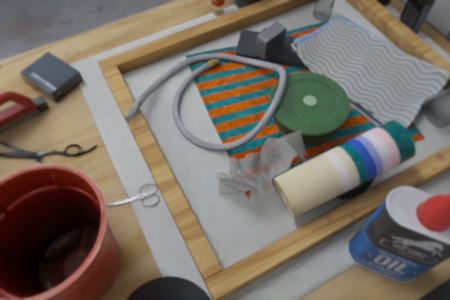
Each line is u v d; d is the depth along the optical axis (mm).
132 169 640
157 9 860
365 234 495
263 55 736
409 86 721
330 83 658
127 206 605
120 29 825
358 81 723
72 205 529
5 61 777
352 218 560
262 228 583
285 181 534
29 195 486
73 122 694
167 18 843
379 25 806
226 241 573
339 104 634
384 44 775
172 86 737
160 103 715
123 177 632
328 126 610
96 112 705
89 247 566
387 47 771
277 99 623
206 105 707
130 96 687
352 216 562
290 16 842
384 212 436
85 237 571
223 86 731
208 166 642
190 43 779
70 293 435
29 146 667
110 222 591
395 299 528
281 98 642
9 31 2119
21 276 499
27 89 737
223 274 519
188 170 638
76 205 528
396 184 589
